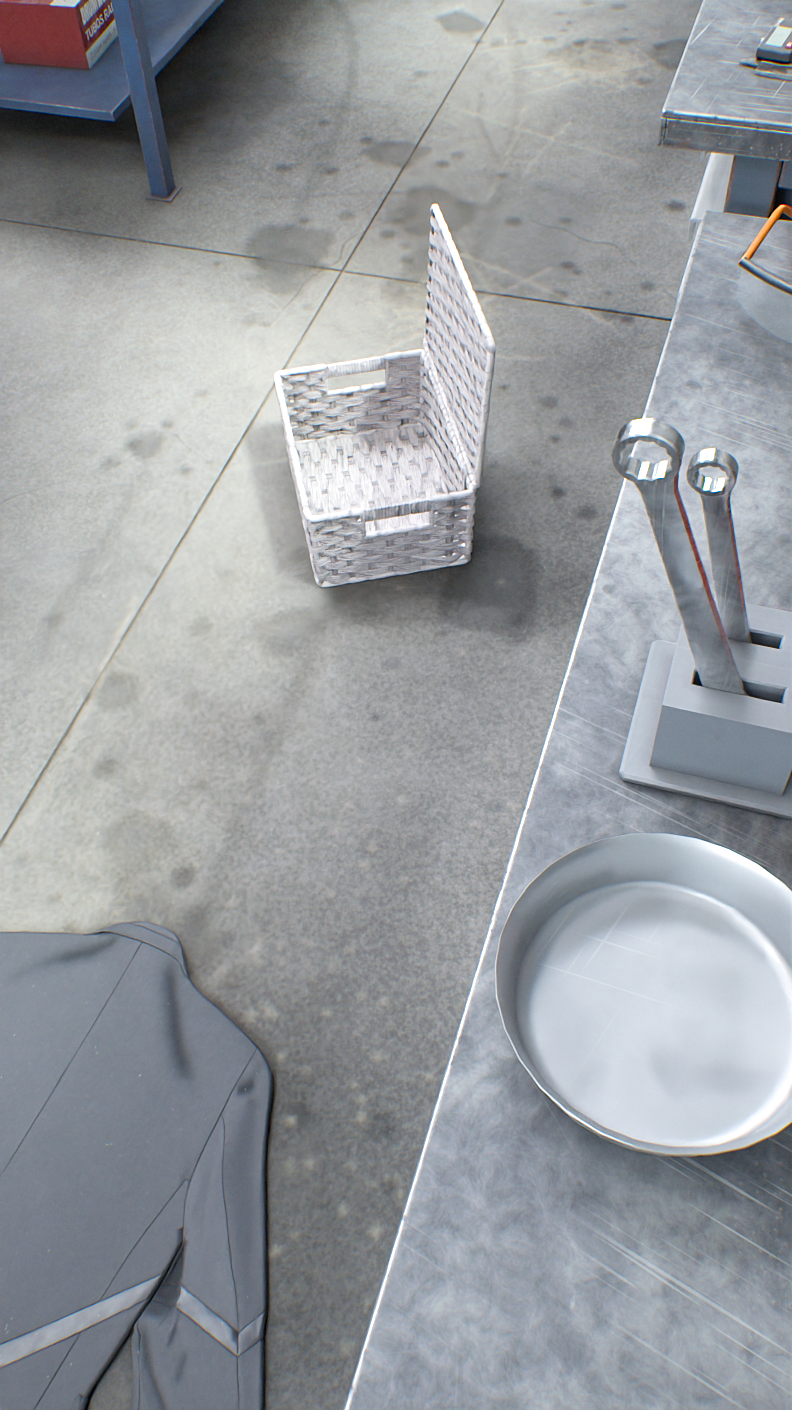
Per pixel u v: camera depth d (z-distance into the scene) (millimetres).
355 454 2074
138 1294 1268
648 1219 504
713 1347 474
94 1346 1240
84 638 1850
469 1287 491
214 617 1867
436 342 1928
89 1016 1459
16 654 1836
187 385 2222
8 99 2553
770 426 808
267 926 1538
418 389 2060
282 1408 1208
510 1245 500
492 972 575
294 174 2666
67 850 1618
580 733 659
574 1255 497
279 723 1736
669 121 978
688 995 561
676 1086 535
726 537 566
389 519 1974
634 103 2803
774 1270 490
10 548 1977
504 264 2422
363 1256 1292
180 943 1512
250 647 1826
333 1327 1251
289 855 1601
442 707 1742
